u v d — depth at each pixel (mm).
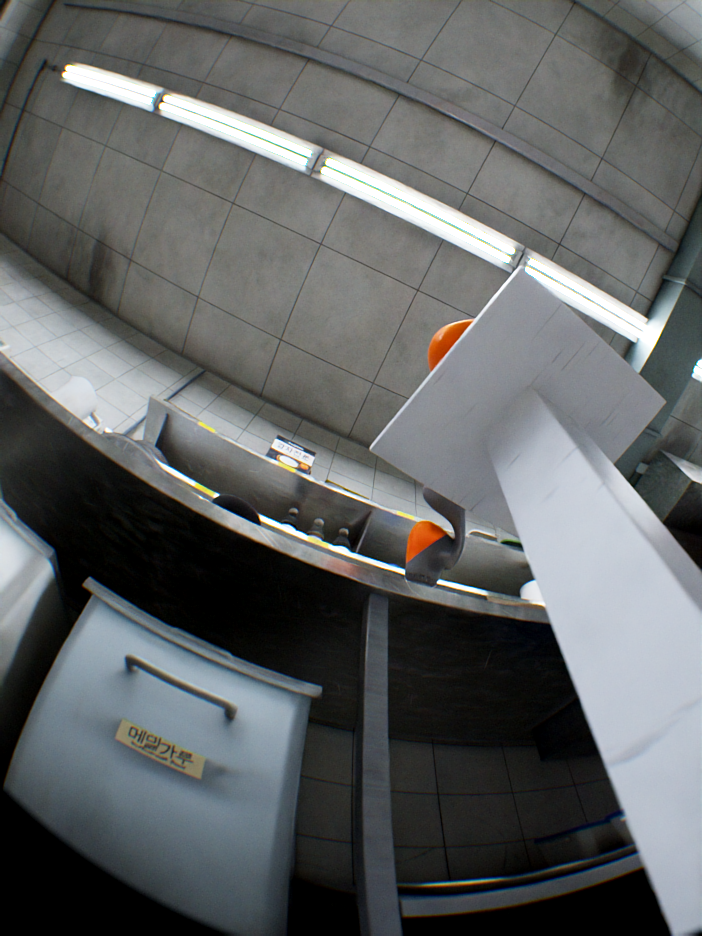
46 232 1895
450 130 2145
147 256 2080
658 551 246
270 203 2123
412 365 2425
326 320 2311
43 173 1782
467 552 1615
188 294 2172
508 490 447
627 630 209
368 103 2057
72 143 1787
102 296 2082
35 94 1581
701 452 2851
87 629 271
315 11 1865
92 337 1759
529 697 788
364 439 2499
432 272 2317
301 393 2390
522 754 840
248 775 225
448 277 2333
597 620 235
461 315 2390
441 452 591
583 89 2153
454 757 777
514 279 545
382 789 267
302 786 510
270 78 1942
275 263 2203
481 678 735
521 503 411
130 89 1761
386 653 510
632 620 213
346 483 2033
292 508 1434
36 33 1393
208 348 2261
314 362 2357
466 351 560
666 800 87
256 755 260
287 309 2270
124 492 540
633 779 113
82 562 567
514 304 553
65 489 525
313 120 2042
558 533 335
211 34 1798
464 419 582
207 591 604
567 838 363
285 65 1935
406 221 2238
